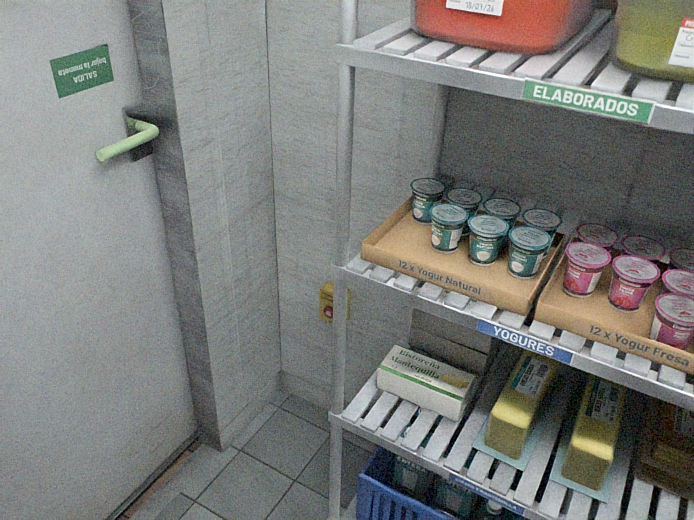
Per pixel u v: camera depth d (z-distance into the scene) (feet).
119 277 4.658
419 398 4.256
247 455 6.206
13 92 3.502
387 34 2.913
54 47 3.634
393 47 2.734
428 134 4.504
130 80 4.183
